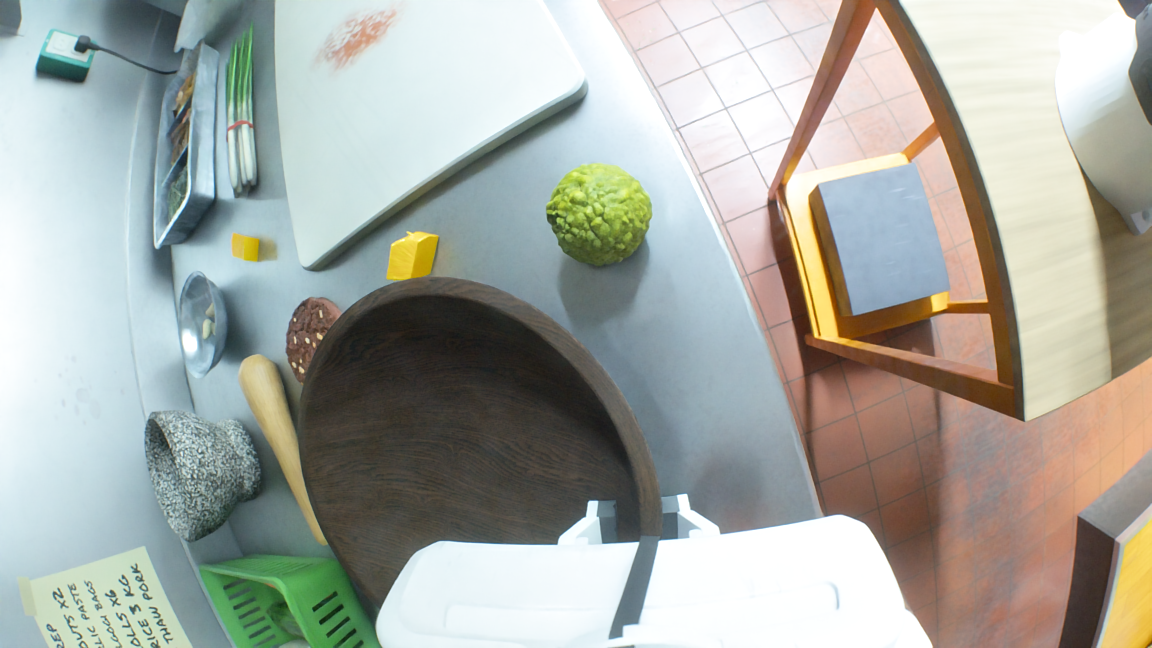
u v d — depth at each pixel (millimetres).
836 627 98
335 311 328
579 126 267
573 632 122
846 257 754
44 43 202
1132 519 423
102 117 363
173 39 491
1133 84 82
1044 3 155
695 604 126
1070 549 652
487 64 273
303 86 341
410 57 295
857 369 960
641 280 256
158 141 434
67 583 177
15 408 192
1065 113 162
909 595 874
